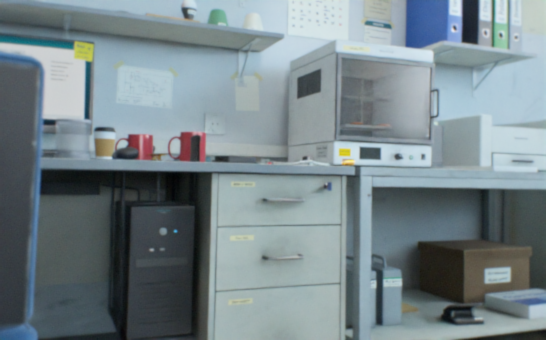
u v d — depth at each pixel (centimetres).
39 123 84.7
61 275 192.0
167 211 150.9
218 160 153.2
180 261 152.0
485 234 270.6
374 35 251.5
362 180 160.6
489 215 268.9
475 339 243.4
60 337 197.7
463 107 270.8
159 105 213.2
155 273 149.4
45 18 187.5
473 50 238.4
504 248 229.7
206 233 149.7
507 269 231.1
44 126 182.6
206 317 147.0
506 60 255.1
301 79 214.7
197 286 156.9
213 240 146.0
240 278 148.8
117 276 171.9
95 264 196.3
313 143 204.9
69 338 198.7
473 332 181.2
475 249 223.7
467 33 243.3
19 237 81.5
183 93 216.9
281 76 233.4
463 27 245.7
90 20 188.9
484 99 275.9
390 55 198.2
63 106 184.8
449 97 267.6
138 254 147.8
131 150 149.0
